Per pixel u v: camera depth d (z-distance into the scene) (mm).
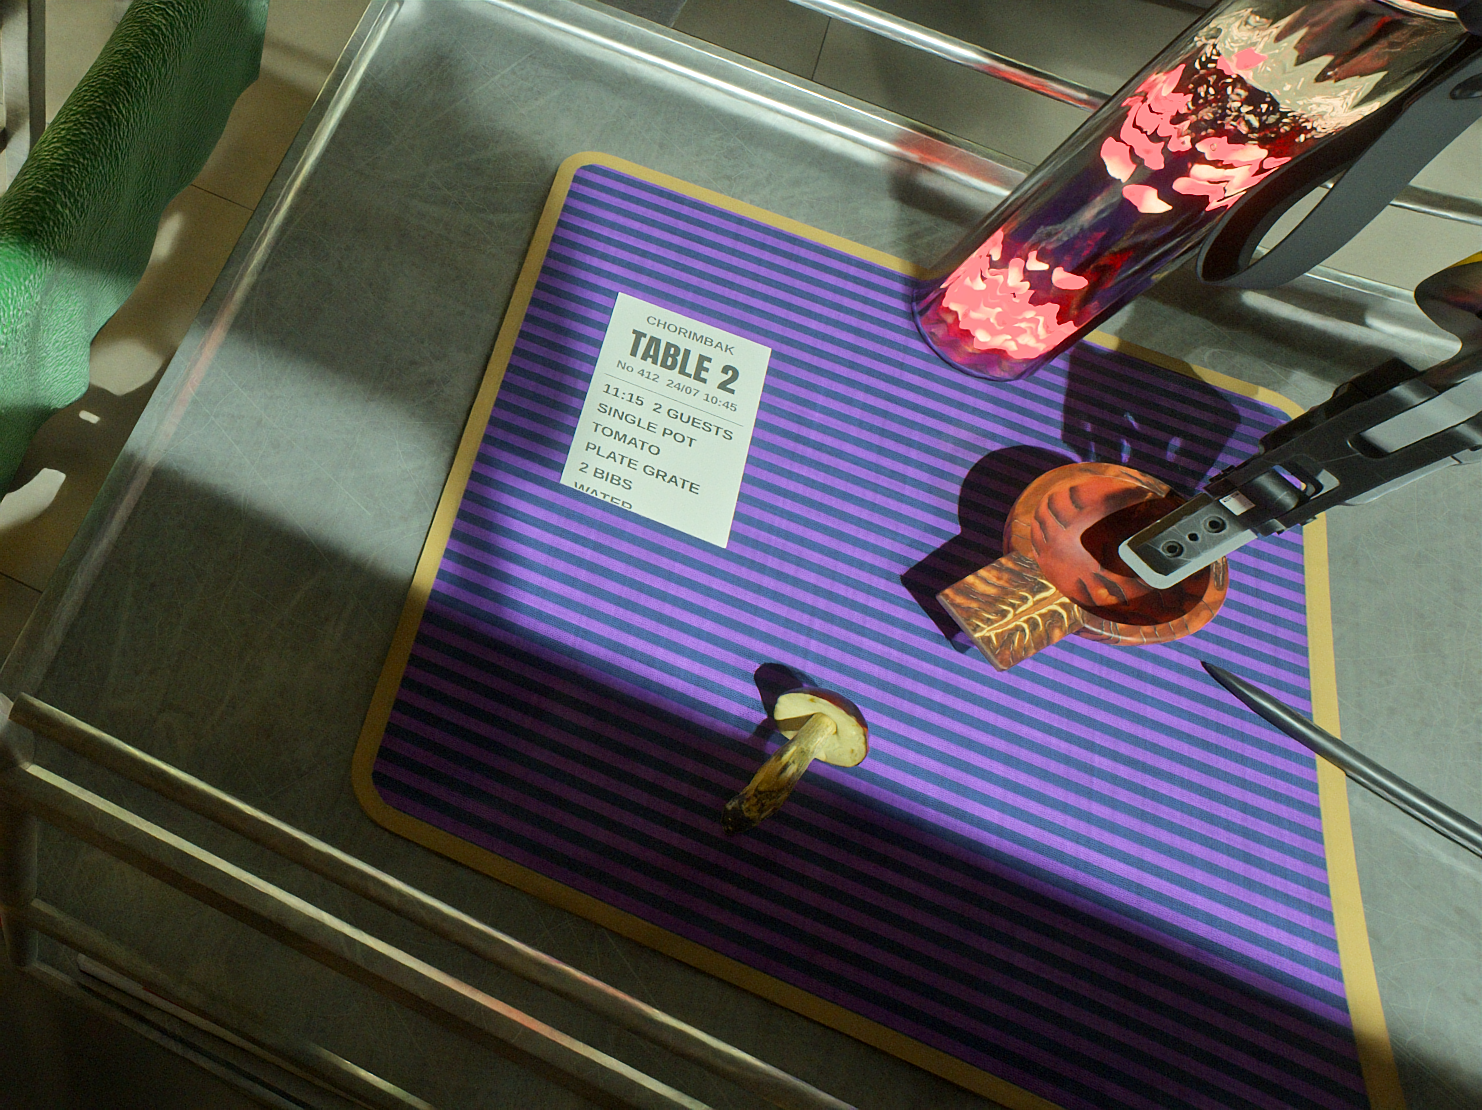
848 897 490
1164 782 522
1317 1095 474
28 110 965
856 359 607
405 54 681
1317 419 498
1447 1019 494
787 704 507
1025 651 512
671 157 661
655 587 544
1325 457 473
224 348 586
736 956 477
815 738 494
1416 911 511
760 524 562
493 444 570
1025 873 500
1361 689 552
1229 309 643
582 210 636
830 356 607
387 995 474
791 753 492
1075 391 608
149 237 609
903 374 605
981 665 539
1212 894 502
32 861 667
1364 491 468
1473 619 571
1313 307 646
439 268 617
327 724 507
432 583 536
